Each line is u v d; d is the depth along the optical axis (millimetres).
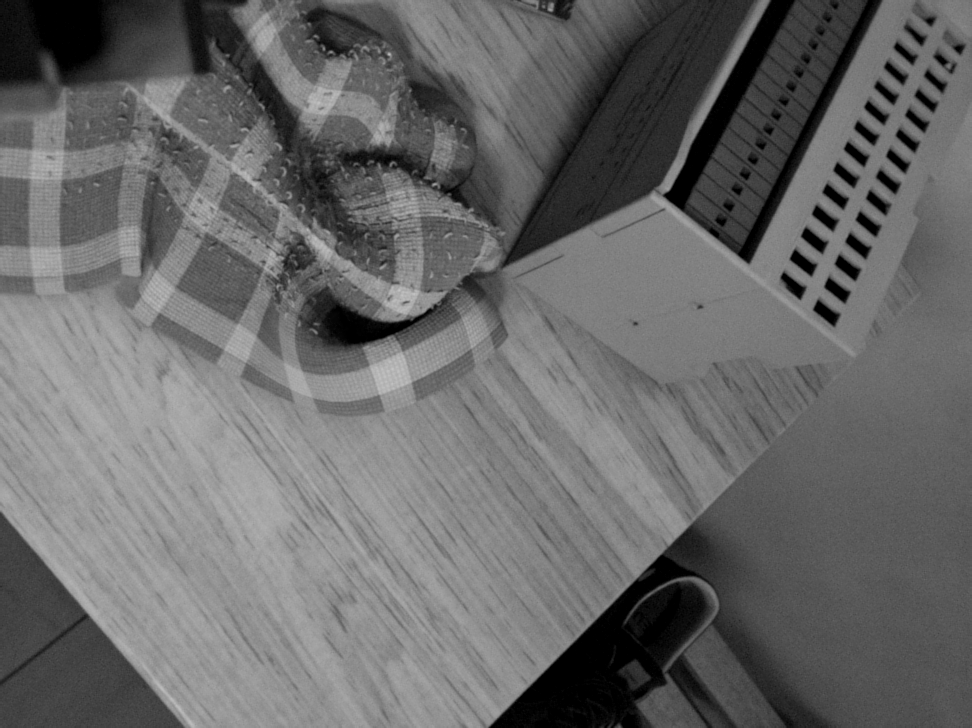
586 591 323
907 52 281
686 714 801
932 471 488
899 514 534
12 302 266
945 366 433
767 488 631
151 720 1002
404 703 297
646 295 280
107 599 268
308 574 289
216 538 280
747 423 354
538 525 319
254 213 286
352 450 298
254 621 282
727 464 349
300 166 285
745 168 246
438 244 261
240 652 280
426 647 301
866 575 604
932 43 269
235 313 282
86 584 266
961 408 443
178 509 277
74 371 270
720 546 747
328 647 290
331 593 291
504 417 318
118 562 270
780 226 243
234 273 284
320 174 281
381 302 263
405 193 266
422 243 261
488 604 310
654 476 337
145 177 265
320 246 255
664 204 230
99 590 267
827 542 615
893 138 260
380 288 260
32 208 265
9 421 263
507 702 309
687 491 342
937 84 292
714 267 244
